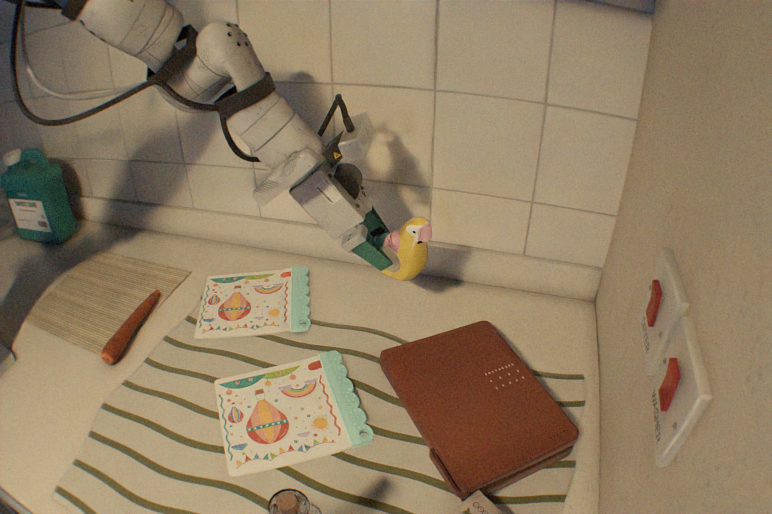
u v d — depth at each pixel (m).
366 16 0.624
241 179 0.834
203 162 0.833
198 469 0.518
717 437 0.257
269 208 0.854
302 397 0.613
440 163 0.727
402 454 0.551
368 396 0.622
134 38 0.421
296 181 0.582
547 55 0.595
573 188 0.693
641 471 0.385
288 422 0.580
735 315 0.268
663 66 0.482
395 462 0.542
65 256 0.871
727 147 0.304
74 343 0.671
